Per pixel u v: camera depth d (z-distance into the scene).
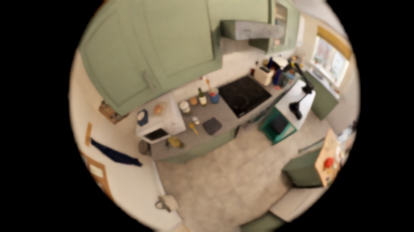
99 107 0.443
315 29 0.764
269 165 1.105
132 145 0.970
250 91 1.122
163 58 0.453
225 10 0.426
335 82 0.775
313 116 1.440
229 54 1.007
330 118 1.017
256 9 0.472
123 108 0.460
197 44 0.499
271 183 0.845
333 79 0.864
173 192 0.885
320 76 1.223
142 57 0.371
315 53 1.249
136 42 0.298
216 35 0.501
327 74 1.035
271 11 0.476
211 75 1.095
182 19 0.353
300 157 0.778
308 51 1.385
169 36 0.387
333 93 0.770
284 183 0.740
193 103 1.049
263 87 1.152
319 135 1.040
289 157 1.072
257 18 0.541
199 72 0.634
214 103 1.060
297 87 1.182
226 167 1.240
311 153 0.570
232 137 1.304
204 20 0.408
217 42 0.539
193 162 1.344
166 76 0.536
